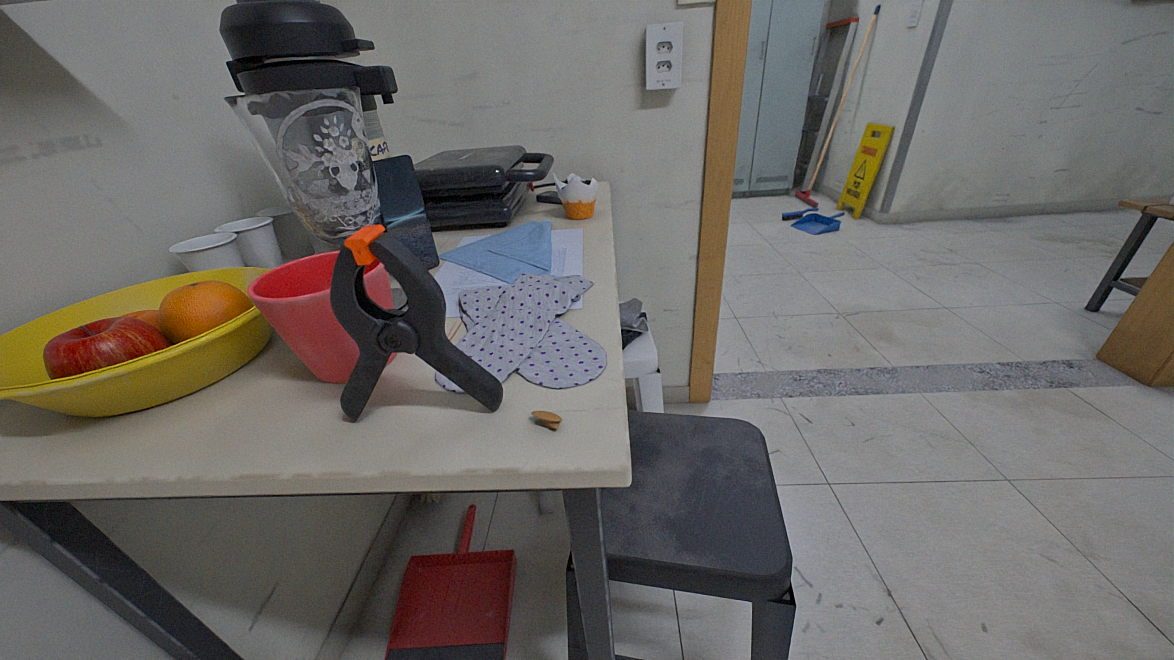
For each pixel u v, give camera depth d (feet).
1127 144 8.178
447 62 3.096
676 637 2.754
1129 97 7.774
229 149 2.173
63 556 1.329
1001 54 7.498
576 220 2.537
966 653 2.568
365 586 3.099
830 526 3.327
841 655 2.605
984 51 7.483
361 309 0.930
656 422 2.397
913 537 3.203
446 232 2.524
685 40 2.980
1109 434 3.890
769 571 1.649
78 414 1.165
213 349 1.228
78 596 1.491
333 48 1.606
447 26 2.982
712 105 3.151
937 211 8.931
